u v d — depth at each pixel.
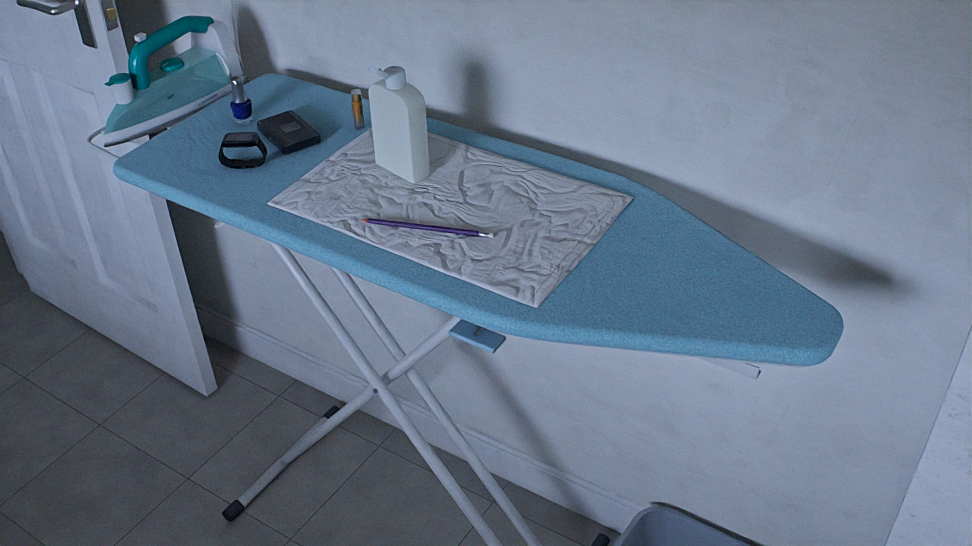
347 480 2.077
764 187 1.344
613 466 1.869
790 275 1.401
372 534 1.962
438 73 1.558
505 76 1.487
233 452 2.143
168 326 2.186
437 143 1.474
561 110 1.465
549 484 1.994
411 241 1.274
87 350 2.420
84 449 2.150
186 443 2.165
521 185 1.377
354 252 1.260
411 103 1.312
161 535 1.960
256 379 2.330
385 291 1.959
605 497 1.920
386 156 1.400
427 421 2.113
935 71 1.121
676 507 1.834
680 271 1.218
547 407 1.880
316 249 1.273
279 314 2.234
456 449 2.112
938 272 1.264
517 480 2.050
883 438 1.469
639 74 1.354
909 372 1.376
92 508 2.015
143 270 2.132
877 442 1.479
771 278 1.204
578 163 1.428
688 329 1.130
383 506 2.019
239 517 1.998
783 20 1.193
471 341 1.209
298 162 1.444
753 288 1.188
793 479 1.623
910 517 1.364
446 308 1.186
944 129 1.154
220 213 1.351
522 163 1.423
